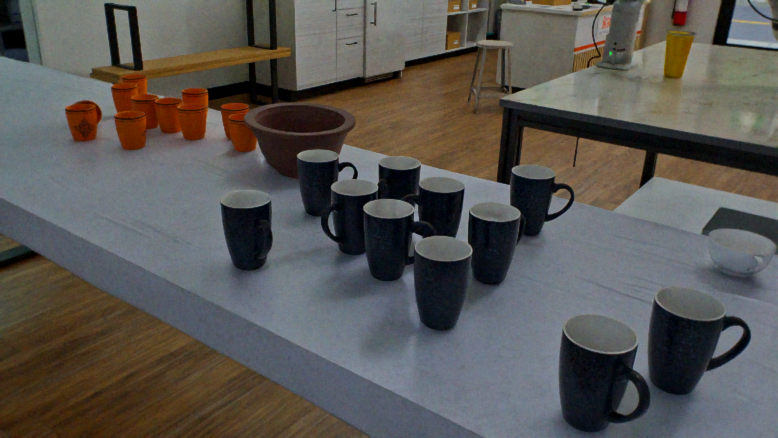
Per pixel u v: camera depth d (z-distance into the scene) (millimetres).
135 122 1672
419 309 963
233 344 1016
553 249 1230
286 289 1064
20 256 2752
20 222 1362
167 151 1703
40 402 1951
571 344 733
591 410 748
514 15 5706
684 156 1604
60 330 2300
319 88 5706
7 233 1415
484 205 1108
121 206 1360
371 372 869
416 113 5242
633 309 1037
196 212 1343
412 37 6902
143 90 2120
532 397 831
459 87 6190
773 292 1096
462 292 938
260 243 1094
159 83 4962
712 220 1968
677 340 799
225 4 5332
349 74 5866
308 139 1451
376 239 1054
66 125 1898
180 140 1795
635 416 709
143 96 1904
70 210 1334
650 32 7967
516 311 1022
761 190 3819
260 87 5638
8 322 2337
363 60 5979
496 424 783
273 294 1049
